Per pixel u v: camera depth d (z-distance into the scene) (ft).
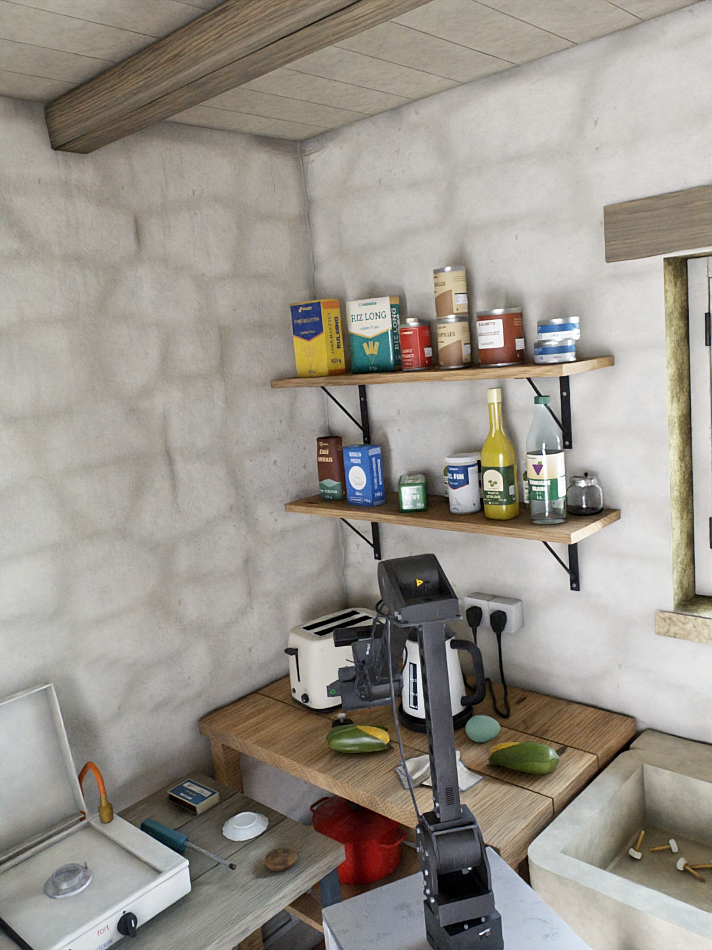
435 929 3.804
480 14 4.707
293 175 7.243
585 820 4.956
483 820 4.947
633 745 5.761
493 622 6.494
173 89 4.593
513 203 5.944
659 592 5.747
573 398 5.907
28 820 5.351
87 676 5.972
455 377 5.663
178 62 4.517
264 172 6.992
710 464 5.701
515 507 5.850
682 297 5.548
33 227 5.530
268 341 7.131
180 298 6.429
